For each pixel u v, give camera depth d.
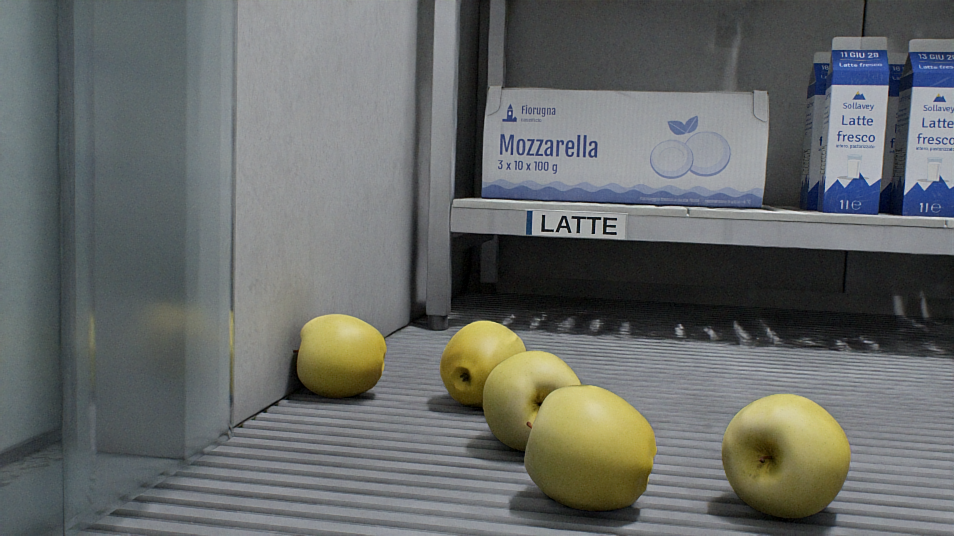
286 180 0.826
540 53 1.679
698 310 1.554
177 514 0.558
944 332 1.413
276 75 0.792
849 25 1.583
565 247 1.704
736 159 1.281
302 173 0.864
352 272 1.030
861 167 1.210
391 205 1.174
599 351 1.156
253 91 0.748
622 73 1.657
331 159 0.941
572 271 1.705
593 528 0.564
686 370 1.047
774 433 0.564
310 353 0.828
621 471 0.557
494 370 0.706
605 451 0.555
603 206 1.206
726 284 1.659
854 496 0.635
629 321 1.403
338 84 0.951
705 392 0.941
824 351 1.206
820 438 0.559
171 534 0.531
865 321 1.503
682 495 0.628
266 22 0.766
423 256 1.362
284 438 0.729
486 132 1.332
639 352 1.149
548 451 0.565
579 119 1.309
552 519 0.572
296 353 0.873
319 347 0.827
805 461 0.553
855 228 1.155
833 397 0.943
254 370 0.779
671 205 1.302
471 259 1.738
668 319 1.438
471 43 1.638
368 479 0.640
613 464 0.555
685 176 1.294
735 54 1.620
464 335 0.825
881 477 0.680
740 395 0.935
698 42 1.629
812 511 0.569
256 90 0.753
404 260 1.254
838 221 1.157
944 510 0.622
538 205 1.221
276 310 0.819
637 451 0.561
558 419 0.567
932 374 1.075
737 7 1.612
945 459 0.738
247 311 0.758
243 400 0.760
